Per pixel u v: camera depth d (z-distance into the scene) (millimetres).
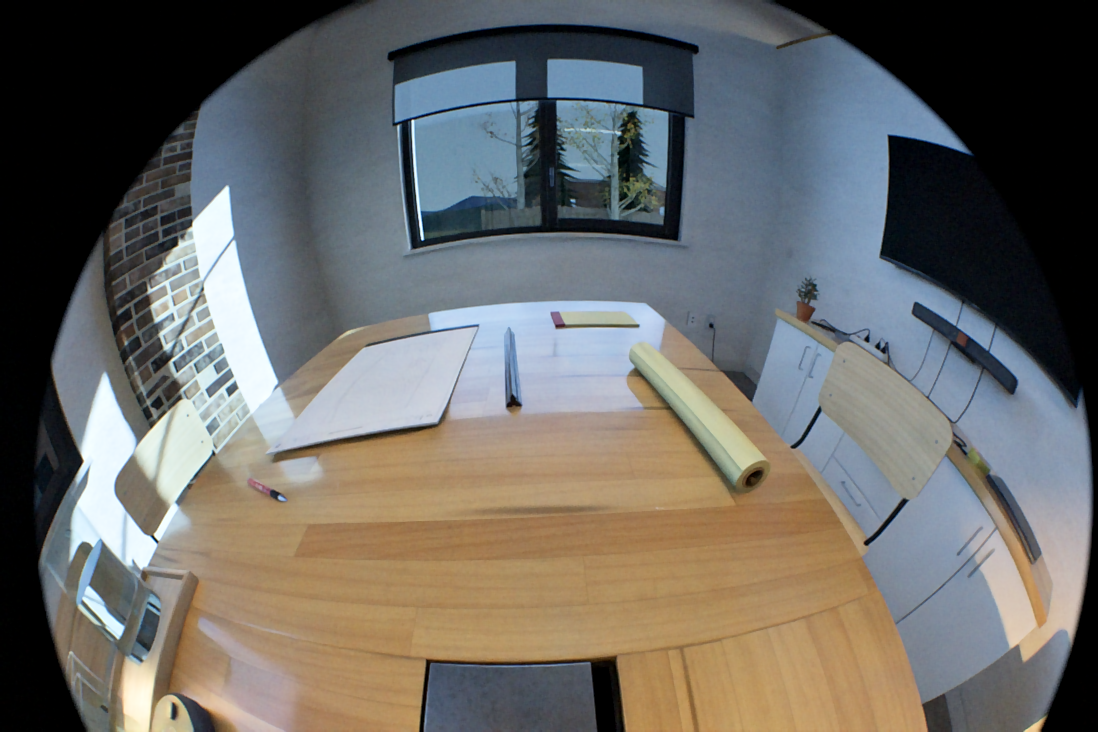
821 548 243
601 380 460
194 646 149
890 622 178
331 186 1053
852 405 608
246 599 200
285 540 252
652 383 426
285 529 262
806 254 1258
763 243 1531
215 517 269
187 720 80
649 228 1575
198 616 173
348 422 391
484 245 1600
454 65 584
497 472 318
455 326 701
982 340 336
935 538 553
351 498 294
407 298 1781
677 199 1424
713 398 432
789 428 1375
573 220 1544
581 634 204
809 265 1272
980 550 352
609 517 276
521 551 252
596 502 289
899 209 433
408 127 922
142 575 163
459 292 1809
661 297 1903
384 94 639
